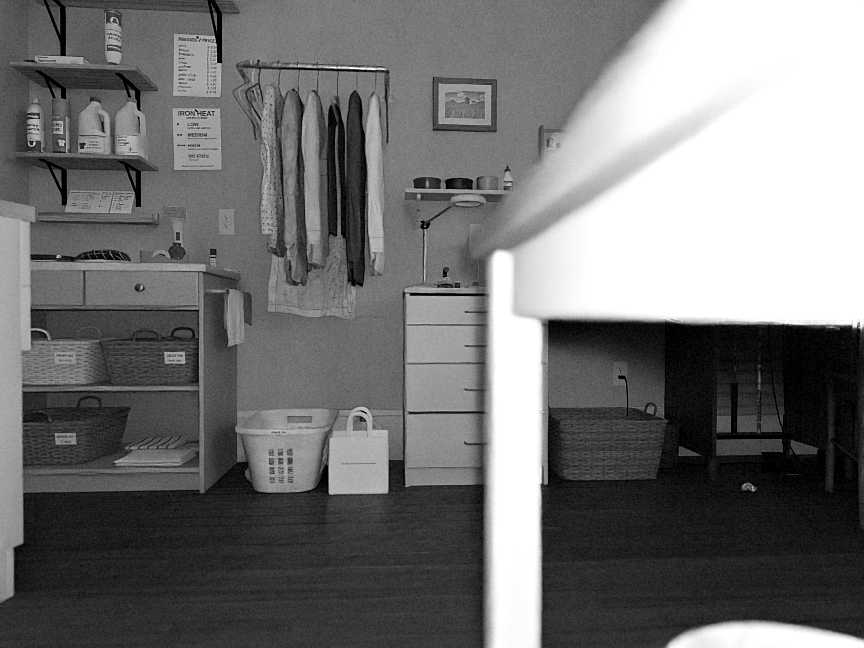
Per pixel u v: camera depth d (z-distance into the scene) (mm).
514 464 630
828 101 167
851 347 2349
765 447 2779
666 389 2695
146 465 2149
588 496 2117
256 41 2592
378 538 1703
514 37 2676
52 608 1286
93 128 2412
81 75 2398
